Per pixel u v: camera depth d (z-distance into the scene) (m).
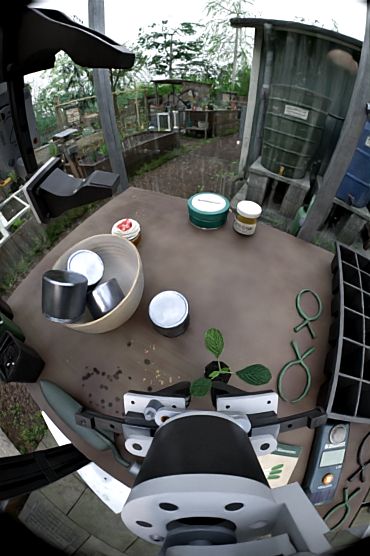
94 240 0.269
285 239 0.411
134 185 2.204
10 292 1.125
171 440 0.053
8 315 0.239
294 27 0.456
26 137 0.066
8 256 1.151
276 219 1.770
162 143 2.583
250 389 0.218
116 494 0.222
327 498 0.072
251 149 1.936
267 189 2.032
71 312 0.170
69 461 0.152
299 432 0.169
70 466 0.147
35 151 2.240
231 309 0.298
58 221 1.604
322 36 0.430
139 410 0.093
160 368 0.236
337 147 0.242
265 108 1.403
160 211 0.465
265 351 0.253
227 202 0.416
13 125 0.052
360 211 1.261
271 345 0.259
